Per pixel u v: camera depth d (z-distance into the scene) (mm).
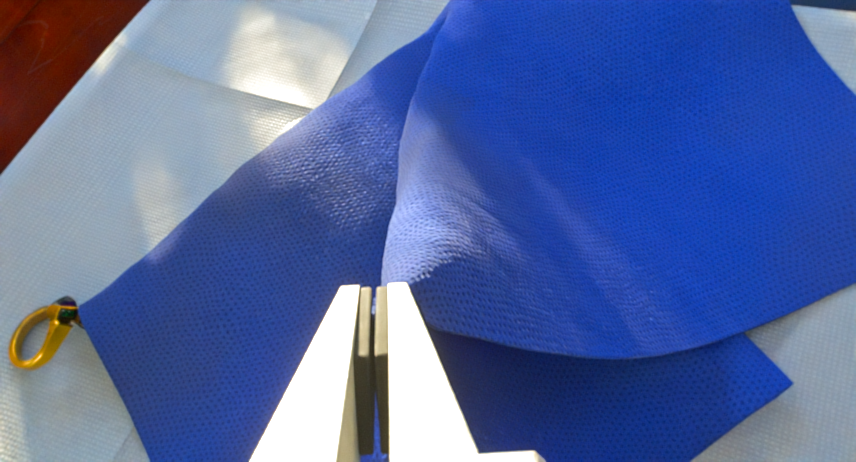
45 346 258
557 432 220
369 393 112
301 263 264
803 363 236
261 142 307
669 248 251
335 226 266
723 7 290
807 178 265
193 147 309
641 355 206
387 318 126
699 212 262
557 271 210
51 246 291
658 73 287
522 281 188
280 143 285
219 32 340
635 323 217
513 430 210
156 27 339
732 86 285
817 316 242
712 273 248
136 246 288
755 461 224
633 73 286
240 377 254
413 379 95
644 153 275
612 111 281
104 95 322
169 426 249
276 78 324
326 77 320
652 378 233
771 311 241
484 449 194
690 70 287
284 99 317
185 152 309
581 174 262
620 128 278
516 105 269
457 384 197
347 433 93
